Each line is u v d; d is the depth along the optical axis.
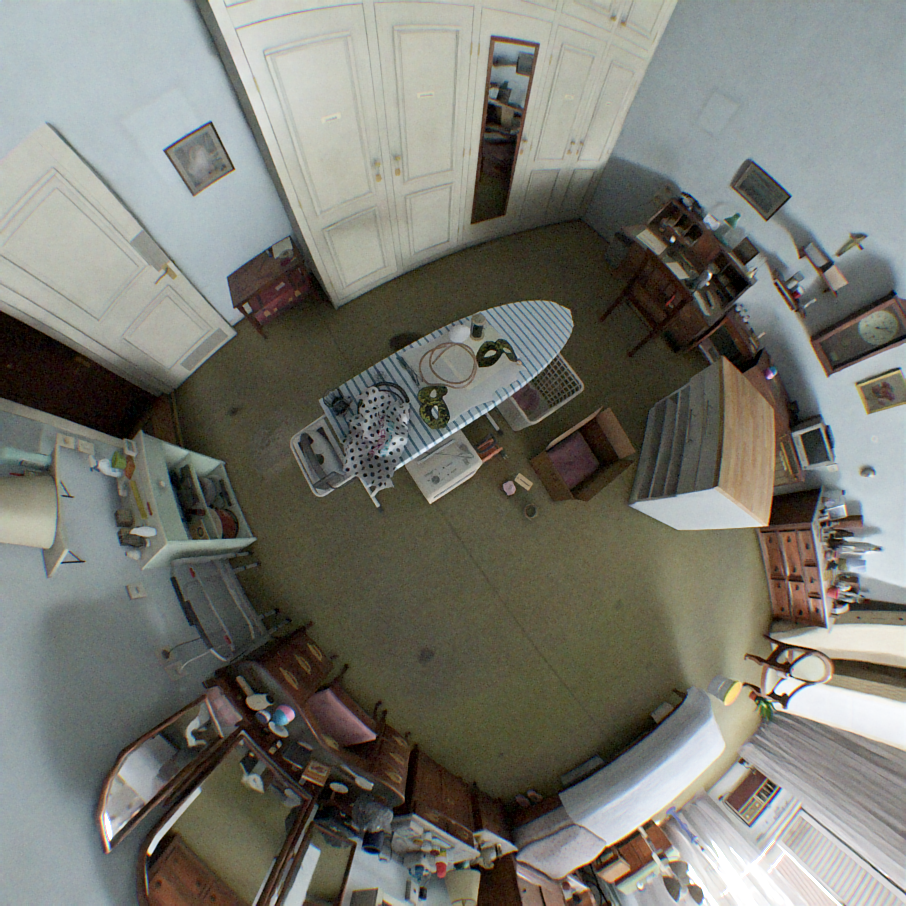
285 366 2.018
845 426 0.781
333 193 1.145
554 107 0.929
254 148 0.850
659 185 1.358
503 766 1.377
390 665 1.613
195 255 1.255
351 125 0.763
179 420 1.927
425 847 0.539
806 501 1.224
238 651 0.995
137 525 0.884
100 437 0.862
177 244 1.060
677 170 1.091
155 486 0.983
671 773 0.810
